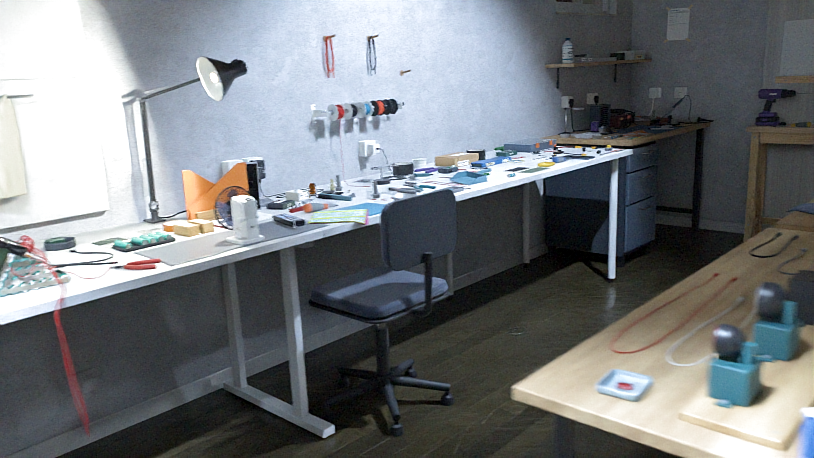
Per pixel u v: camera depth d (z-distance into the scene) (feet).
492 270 13.468
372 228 10.924
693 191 15.947
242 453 7.572
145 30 7.861
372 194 8.728
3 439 7.307
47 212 7.266
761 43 14.701
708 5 15.257
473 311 11.560
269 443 7.746
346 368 8.940
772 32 14.232
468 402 8.455
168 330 8.535
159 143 8.146
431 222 7.606
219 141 8.726
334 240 10.363
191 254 6.372
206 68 6.975
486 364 9.498
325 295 7.945
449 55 11.766
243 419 8.315
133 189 7.985
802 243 5.542
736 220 15.750
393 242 7.195
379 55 10.569
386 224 7.095
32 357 7.411
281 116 9.374
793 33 13.960
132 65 7.801
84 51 7.338
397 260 7.275
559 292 12.302
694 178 15.873
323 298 7.943
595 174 13.512
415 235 7.436
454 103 12.023
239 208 6.636
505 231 13.671
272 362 9.759
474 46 12.230
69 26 7.201
